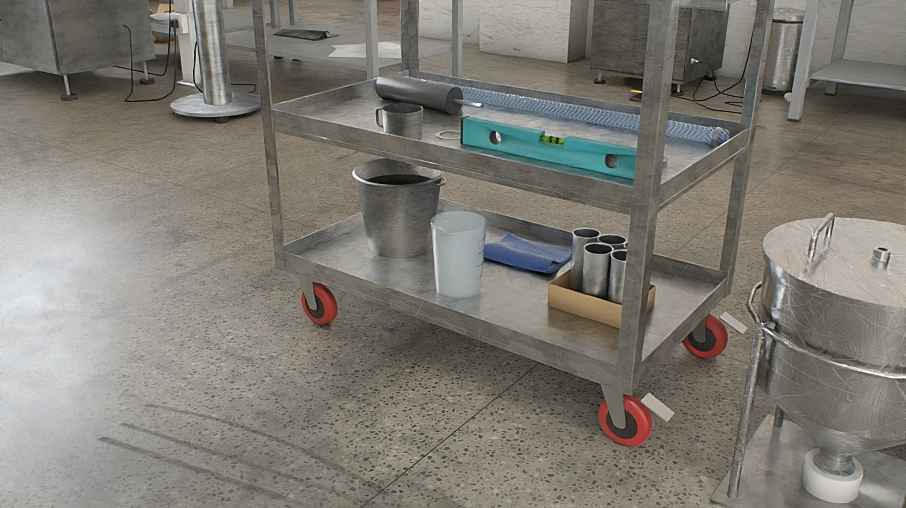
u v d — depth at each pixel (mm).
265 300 2043
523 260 1853
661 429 1569
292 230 2452
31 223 2491
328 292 1887
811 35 3443
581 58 4840
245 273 2182
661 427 1575
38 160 3050
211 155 3116
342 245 1974
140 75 4384
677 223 2519
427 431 1560
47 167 2976
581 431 1562
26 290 2085
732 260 1730
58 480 1427
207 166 2996
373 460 1481
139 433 1549
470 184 2833
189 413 1608
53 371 1743
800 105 3558
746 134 1607
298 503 1377
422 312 1657
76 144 3236
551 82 4282
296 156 3110
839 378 1181
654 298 1680
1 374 1731
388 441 1531
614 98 3972
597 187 1331
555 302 1681
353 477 1438
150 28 4112
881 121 3613
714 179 2894
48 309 1994
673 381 1720
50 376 1725
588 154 1470
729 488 1382
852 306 1129
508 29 4870
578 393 1678
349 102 1927
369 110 1860
